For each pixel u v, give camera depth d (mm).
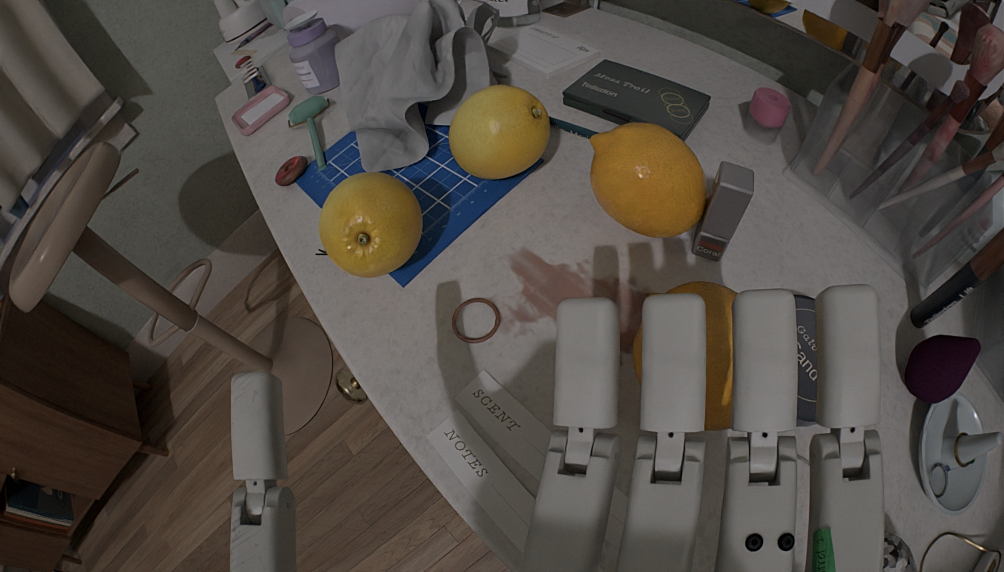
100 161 358
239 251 1189
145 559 746
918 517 118
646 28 369
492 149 217
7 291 456
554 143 279
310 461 913
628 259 224
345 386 268
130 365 1008
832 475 53
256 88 422
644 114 266
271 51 530
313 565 770
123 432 735
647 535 63
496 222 249
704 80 308
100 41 444
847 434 57
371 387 205
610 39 359
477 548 777
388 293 233
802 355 165
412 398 199
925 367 135
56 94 367
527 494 168
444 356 209
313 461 913
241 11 595
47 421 478
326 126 342
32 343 498
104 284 809
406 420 194
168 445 963
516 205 254
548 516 73
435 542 792
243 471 75
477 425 189
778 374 65
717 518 150
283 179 291
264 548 65
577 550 66
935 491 116
